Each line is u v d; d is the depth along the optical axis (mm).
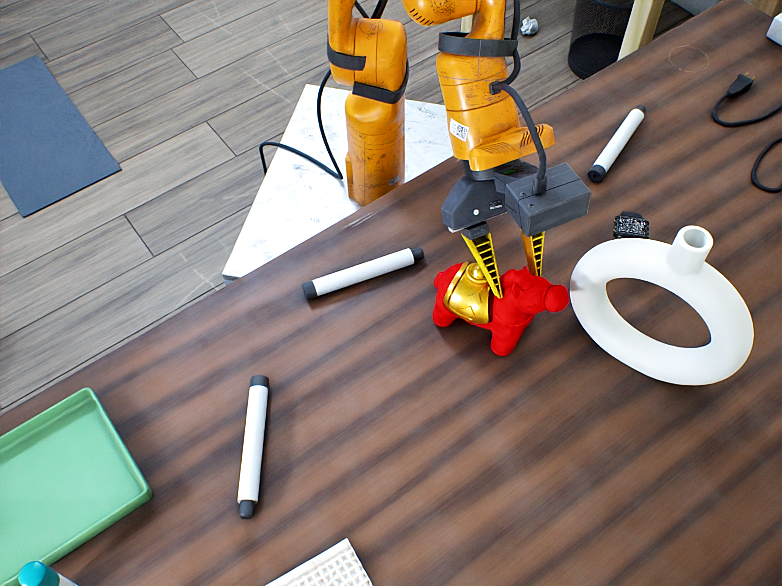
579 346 939
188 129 2207
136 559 801
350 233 1044
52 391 913
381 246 1030
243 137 2186
